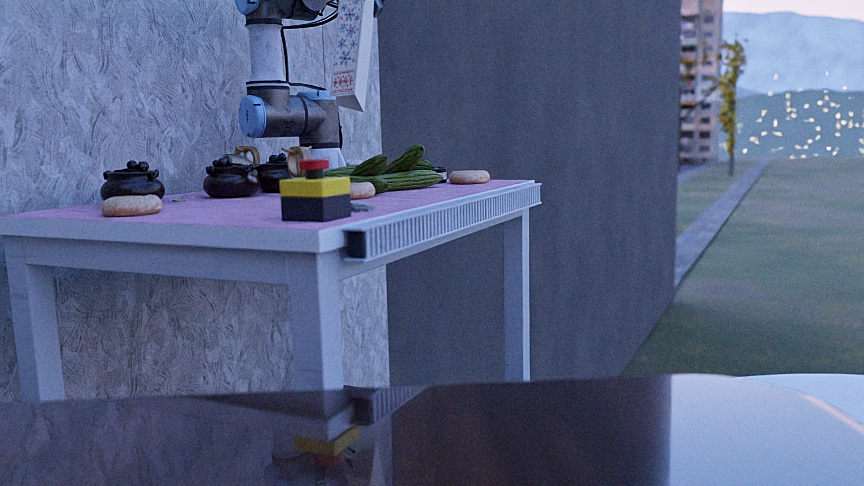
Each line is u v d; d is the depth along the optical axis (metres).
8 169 1.229
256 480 0.530
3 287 1.230
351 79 1.078
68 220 1.053
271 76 1.526
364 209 1.058
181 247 0.981
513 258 1.621
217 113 1.664
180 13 1.552
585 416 0.633
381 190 1.312
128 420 0.649
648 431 0.599
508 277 1.633
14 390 1.256
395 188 1.410
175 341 1.581
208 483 0.527
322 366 0.911
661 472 0.527
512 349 1.654
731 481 0.512
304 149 1.333
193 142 1.602
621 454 0.558
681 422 0.615
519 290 1.626
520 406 0.659
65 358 1.342
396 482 0.522
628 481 0.515
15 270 1.133
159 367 1.544
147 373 1.516
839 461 0.538
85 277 1.372
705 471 0.527
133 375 1.484
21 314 1.143
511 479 0.522
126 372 1.468
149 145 1.494
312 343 0.912
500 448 0.573
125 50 1.430
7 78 1.220
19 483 0.534
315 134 1.608
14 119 1.234
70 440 0.609
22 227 1.097
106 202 1.072
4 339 1.236
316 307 0.902
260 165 1.424
